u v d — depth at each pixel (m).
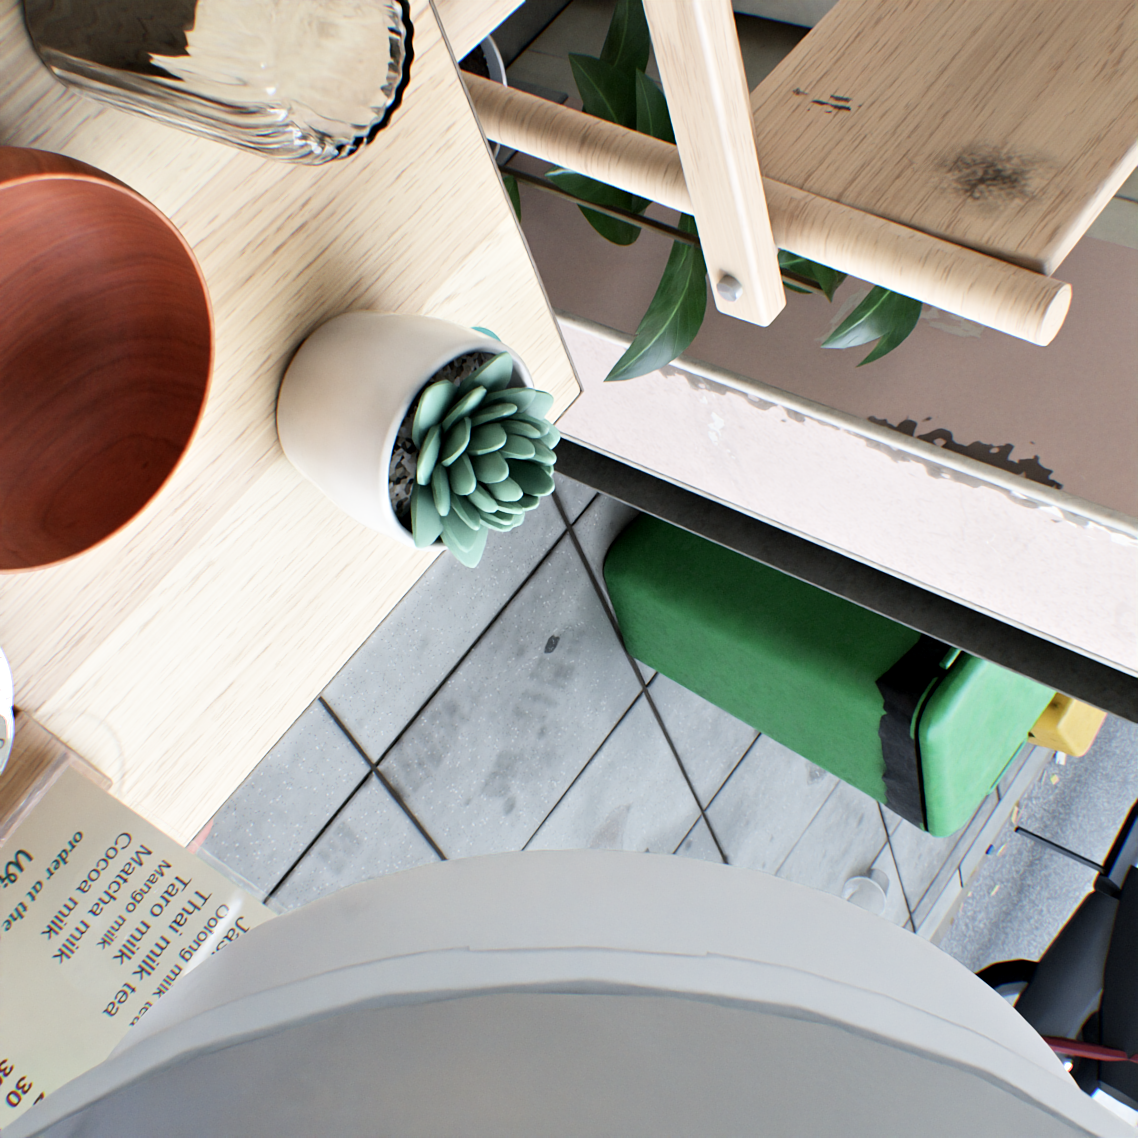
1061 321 0.688
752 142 0.672
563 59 1.661
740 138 0.664
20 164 0.423
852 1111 0.057
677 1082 0.057
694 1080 0.057
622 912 0.103
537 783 2.248
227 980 0.105
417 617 1.901
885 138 0.748
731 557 2.095
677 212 1.471
